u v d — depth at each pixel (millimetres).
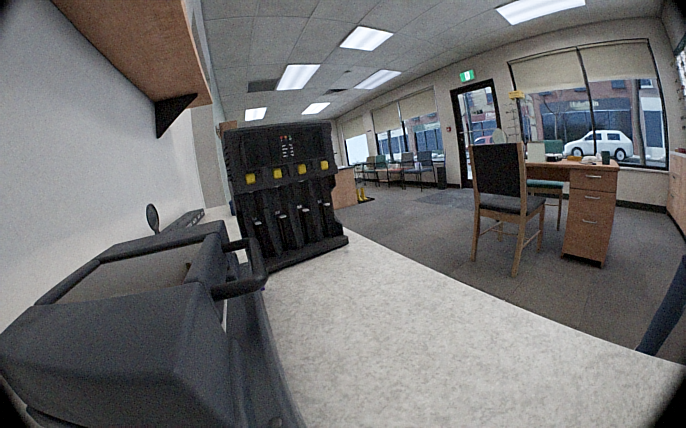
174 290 58
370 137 6705
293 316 146
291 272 218
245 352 79
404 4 1710
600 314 484
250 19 1660
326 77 3895
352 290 172
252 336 90
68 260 124
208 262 85
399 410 64
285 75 3415
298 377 91
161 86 436
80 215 169
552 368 50
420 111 4663
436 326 113
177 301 51
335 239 270
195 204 959
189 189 893
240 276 157
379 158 6343
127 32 185
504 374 63
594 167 774
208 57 1992
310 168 236
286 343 118
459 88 3512
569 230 1017
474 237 1478
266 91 4003
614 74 951
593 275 754
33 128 67
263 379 64
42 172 92
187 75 442
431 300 140
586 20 912
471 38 2363
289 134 216
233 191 194
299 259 235
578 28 1130
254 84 3488
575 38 1258
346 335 121
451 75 3571
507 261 1344
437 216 2731
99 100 217
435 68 3757
